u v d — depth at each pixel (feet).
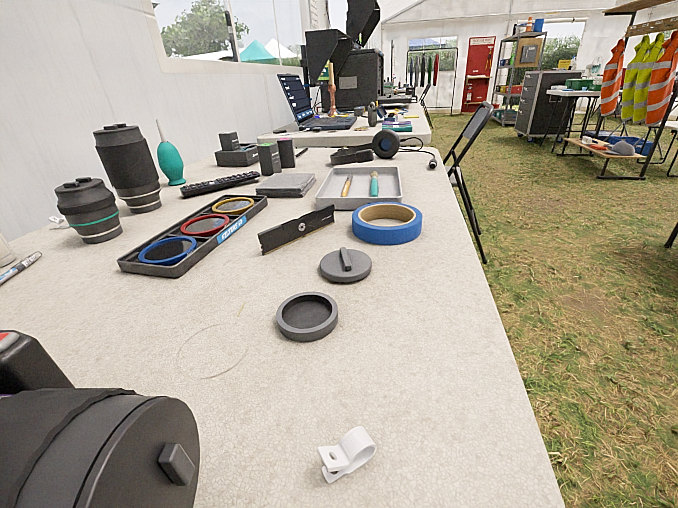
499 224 6.809
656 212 6.925
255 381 0.749
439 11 22.769
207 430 0.645
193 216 1.636
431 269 1.137
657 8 19.462
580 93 10.911
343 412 0.666
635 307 4.225
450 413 0.649
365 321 0.915
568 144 13.667
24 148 1.880
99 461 0.289
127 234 1.583
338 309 0.970
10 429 0.306
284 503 0.522
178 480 0.386
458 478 0.540
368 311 0.953
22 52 1.811
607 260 5.307
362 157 2.317
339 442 0.566
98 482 0.276
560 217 6.958
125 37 2.527
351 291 1.048
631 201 7.568
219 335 0.896
